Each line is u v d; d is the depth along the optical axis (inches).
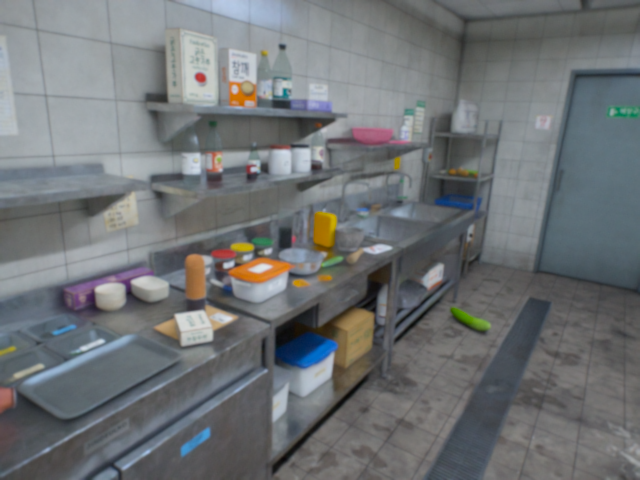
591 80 171.70
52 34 58.77
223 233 90.33
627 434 95.16
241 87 79.12
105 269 71.03
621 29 161.44
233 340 57.97
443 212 153.32
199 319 58.52
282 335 112.66
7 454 38.14
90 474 44.64
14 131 57.11
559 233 188.02
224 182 79.02
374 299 157.39
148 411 49.23
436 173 184.71
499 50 183.91
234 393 58.44
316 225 101.58
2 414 42.86
